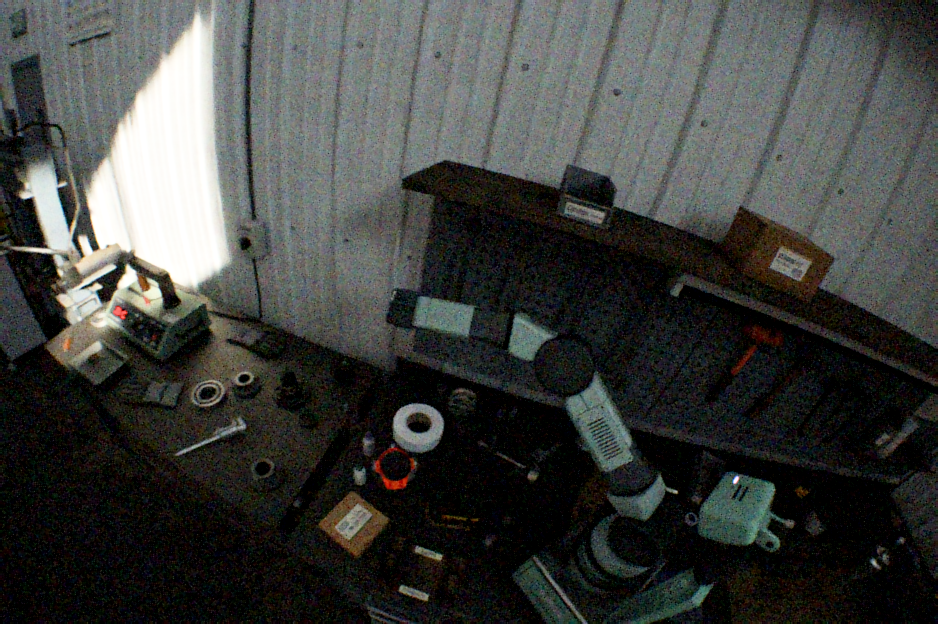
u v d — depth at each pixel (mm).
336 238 1109
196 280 1483
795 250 560
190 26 835
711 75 615
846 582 646
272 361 1226
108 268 1283
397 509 846
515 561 774
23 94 1232
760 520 259
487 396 1234
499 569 751
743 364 873
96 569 870
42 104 1223
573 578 561
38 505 927
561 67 719
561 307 978
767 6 497
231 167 1094
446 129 866
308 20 775
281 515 781
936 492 790
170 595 946
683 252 643
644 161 775
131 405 884
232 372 1133
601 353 1020
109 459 1320
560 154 828
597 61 690
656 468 1084
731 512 279
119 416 835
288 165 1035
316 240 1155
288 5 746
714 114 670
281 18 785
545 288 961
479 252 958
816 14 451
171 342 1083
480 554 779
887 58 418
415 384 1243
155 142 1127
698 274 606
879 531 806
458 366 1194
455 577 689
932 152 469
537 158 848
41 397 1381
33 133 1390
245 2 770
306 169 1027
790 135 626
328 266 1202
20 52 1043
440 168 790
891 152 526
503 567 757
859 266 685
